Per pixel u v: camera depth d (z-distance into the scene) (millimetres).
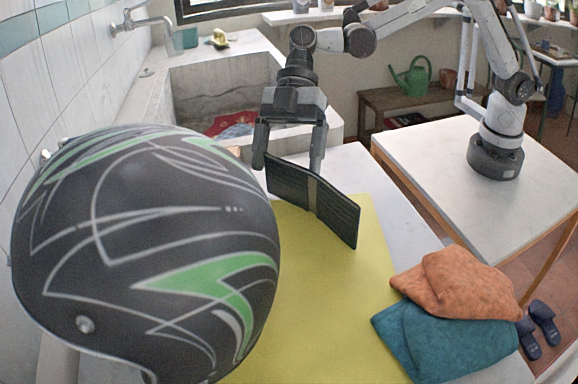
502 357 258
